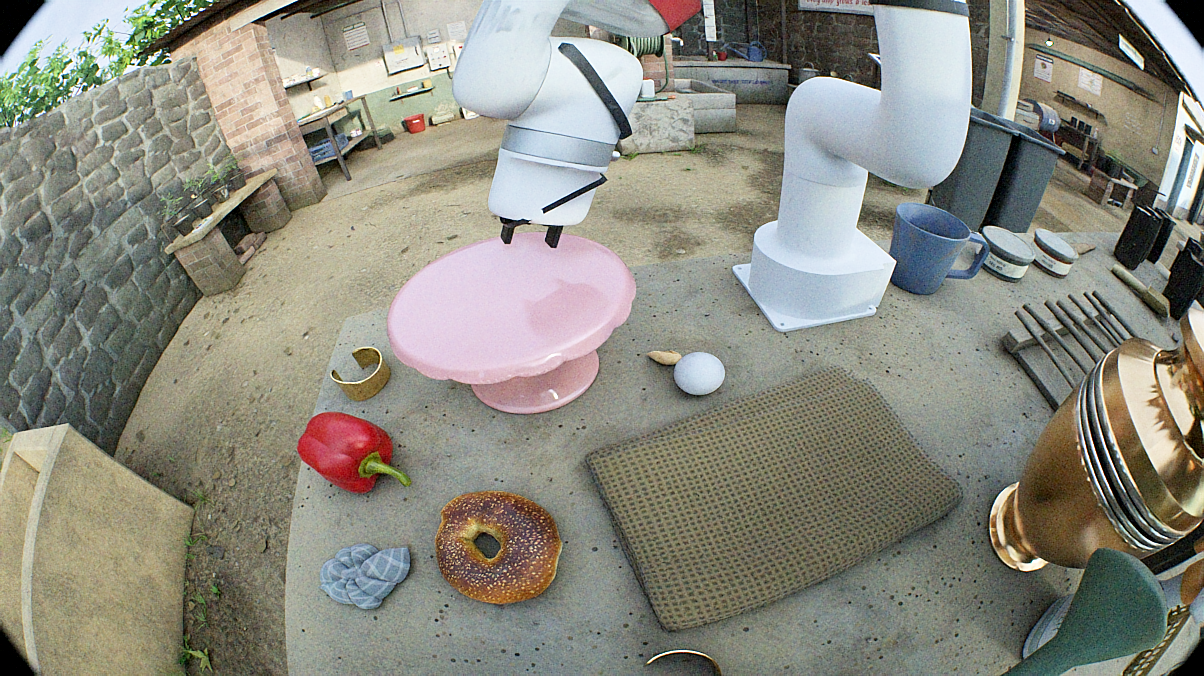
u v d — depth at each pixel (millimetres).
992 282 473
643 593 264
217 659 629
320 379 1551
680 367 375
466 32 3888
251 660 667
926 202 1994
